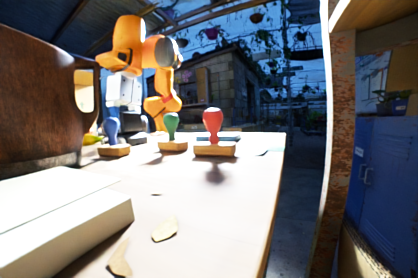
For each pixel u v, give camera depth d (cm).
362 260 15.4
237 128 189.4
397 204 67.4
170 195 12.0
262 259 5.7
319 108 1408.7
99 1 153.7
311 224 121.3
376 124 83.4
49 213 6.2
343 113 19.5
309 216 133.2
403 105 79.7
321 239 22.8
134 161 23.5
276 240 110.2
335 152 20.7
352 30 17.3
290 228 121.5
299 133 852.9
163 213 9.5
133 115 40.4
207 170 17.8
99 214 6.6
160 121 104.4
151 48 44.3
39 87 15.0
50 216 6.0
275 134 49.3
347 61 18.1
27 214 5.9
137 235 7.3
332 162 21.1
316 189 184.9
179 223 8.4
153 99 101.7
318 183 201.4
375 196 81.9
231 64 318.4
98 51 267.1
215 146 23.0
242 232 7.4
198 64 354.8
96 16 175.2
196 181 14.7
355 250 16.7
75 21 179.4
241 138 44.5
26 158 14.4
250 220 8.3
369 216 86.2
